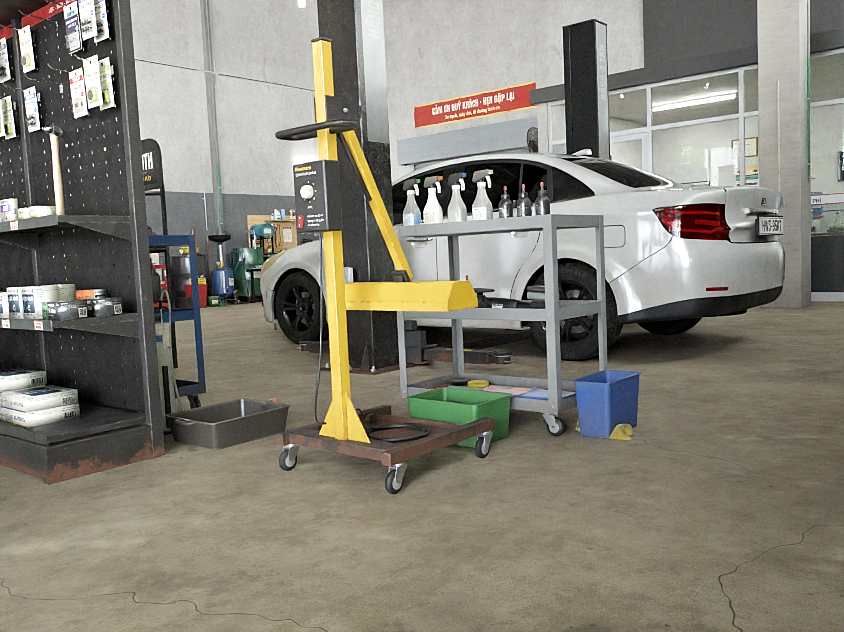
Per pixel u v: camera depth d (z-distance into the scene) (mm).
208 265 14057
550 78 14255
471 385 3593
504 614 1559
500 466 2624
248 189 14718
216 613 1623
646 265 4601
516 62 14682
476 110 15358
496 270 5256
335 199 2406
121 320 2890
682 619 1503
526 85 14577
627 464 2577
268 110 15056
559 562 1803
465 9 15307
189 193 13726
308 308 6593
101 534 2139
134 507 2365
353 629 1526
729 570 1716
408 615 1574
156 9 13169
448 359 4915
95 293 2988
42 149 3345
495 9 14867
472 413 2855
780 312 7494
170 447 3122
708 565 1747
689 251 4480
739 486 2293
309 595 1689
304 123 15774
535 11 14322
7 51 3470
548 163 5191
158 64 13192
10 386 3073
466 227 3141
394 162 16864
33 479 2738
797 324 6412
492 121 15151
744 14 11984
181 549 1998
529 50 14479
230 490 2495
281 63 15286
